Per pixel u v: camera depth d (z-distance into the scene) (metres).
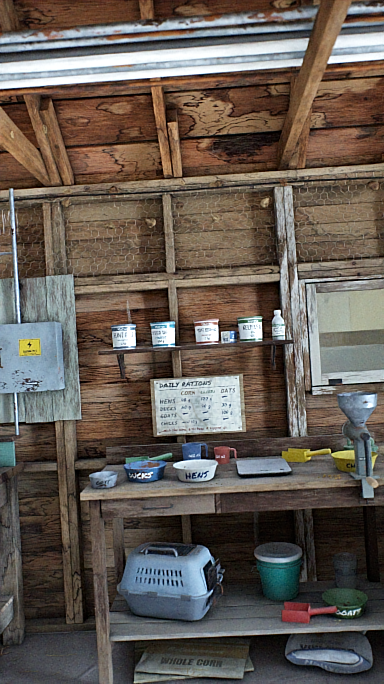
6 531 2.910
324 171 2.983
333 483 2.352
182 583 2.767
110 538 3.094
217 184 2.992
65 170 2.946
